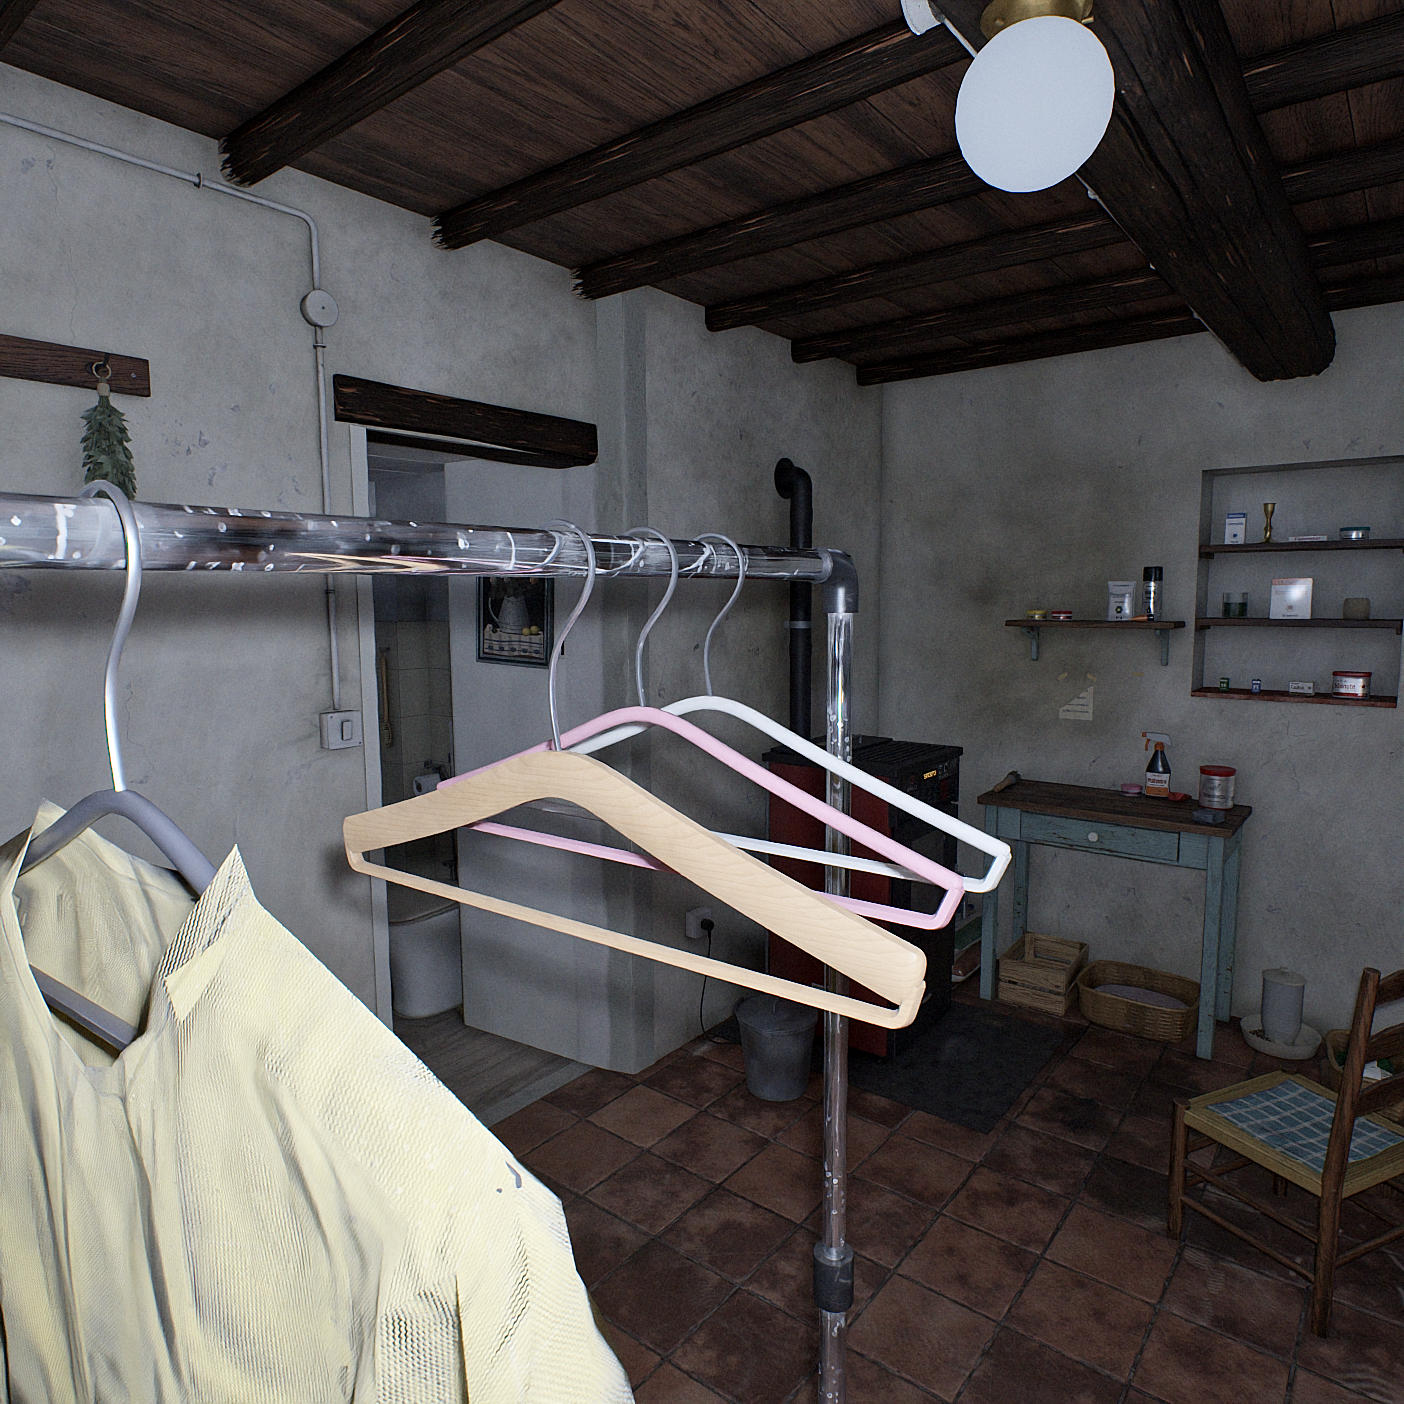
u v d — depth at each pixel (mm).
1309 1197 2313
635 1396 1753
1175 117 1345
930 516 3865
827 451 3623
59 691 1706
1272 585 3184
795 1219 2253
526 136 1855
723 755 522
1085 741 3555
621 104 1742
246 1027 254
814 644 3637
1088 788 3510
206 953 274
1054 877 3673
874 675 4046
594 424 2713
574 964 2994
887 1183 2387
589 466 2777
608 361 2712
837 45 1549
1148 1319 1930
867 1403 1734
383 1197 221
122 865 357
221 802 1952
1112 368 3374
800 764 3026
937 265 2480
